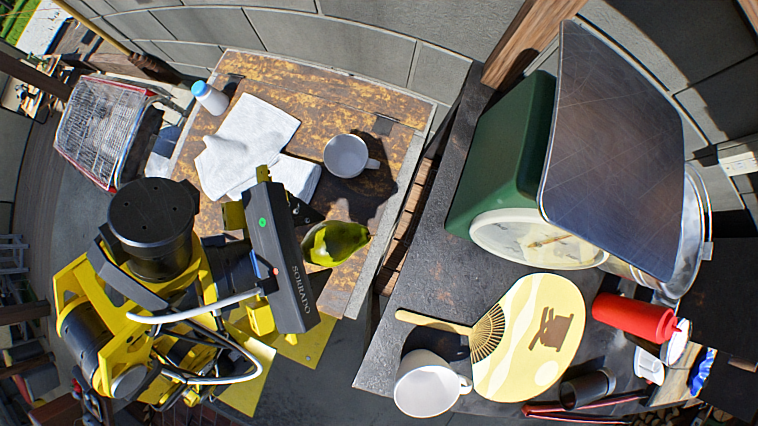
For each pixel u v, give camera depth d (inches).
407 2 12.98
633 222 5.51
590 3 7.28
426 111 23.04
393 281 37.04
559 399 13.35
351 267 22.12
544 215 5.55
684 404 13.02
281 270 7.52
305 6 15.70
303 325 7.39
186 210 5.68
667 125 5.74
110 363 3.67
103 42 41.08
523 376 13.91
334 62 23.12
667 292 7.76
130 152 21.12
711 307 9.84
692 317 11.81
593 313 13.95
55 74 50.12
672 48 5.85
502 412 13.81
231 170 21.89
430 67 19.06
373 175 22.62
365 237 13.43
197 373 11.26
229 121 22.80
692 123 8.46
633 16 6.21
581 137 5.66
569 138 5.66
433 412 11.14
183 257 5.98
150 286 5.44
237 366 21.71
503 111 10.45
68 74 48.15
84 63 42.85
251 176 21.79
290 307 7.47
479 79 15.28
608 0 6.45
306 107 23.04
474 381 13.90
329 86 23.22
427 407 11.63
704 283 11.62
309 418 43.51
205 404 43.09
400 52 18.49
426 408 11.56
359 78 23.43
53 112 48.60
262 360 22.17
